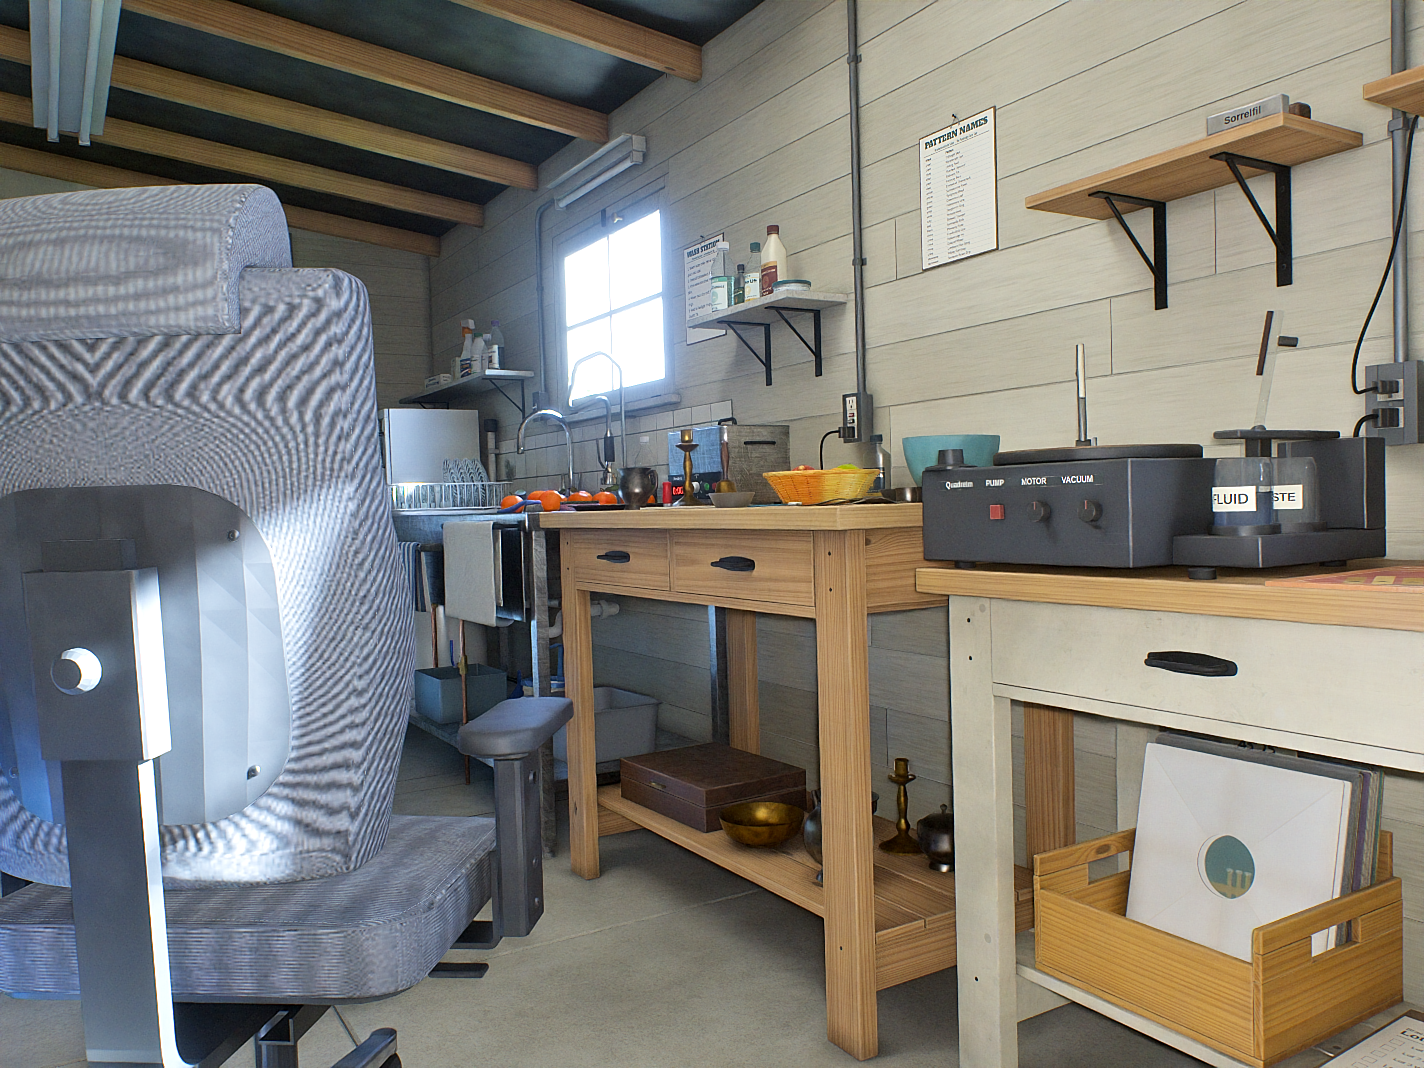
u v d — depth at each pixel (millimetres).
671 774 2495
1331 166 1636
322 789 1123
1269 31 1708
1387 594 1099
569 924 2393
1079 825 2095
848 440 2582
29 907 1211
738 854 2211
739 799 2405
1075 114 2031
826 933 1834
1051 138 2081
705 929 2342
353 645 1122
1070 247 2054
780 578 1901
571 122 3596
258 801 1100
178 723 1077
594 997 2033
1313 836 1487
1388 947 1474
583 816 2667
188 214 1046
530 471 4370
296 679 1102
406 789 3604
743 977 2099
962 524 1615
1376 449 1432
